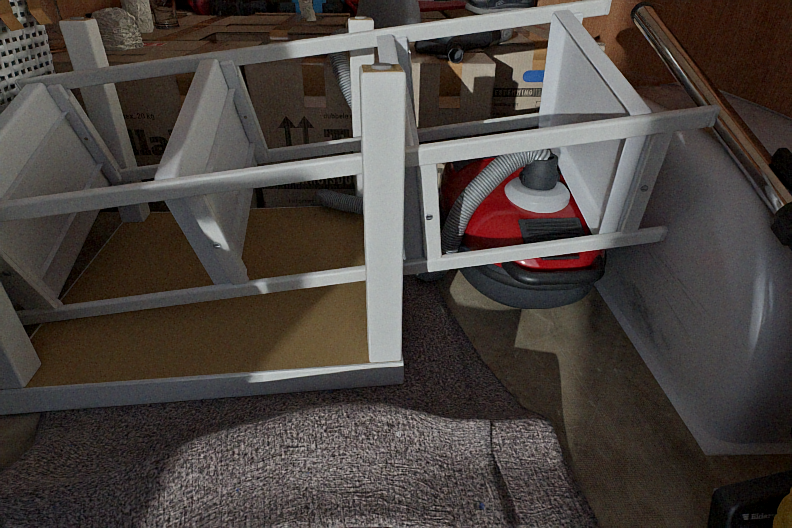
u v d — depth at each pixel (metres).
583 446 0.653
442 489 0.586
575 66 0.825
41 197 0.605
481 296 0.940
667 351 0.755
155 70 0.843
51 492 0.523
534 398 0.723
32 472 0.554
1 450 0.638
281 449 0.589
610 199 0.701
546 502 0.579
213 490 0.563
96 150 0.932
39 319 0.766
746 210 0.618
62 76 0.837
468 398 0.707
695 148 0.707
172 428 0.659
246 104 0.890
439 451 0.614
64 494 0.527
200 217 0.648
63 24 0.864
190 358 0.712
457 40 1.112
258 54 0.838
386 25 1.391
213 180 0.602
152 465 0.561
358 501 0.573
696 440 0.662
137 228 1.048
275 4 2.058
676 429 0.678
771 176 0.598
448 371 0.755
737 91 0.877
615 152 0.719
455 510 0.565
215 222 0.657
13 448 0.641
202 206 0.635
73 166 0.882
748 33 0.851
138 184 0.603
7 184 0.727
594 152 0.794
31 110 0.796
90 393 0.672
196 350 0.726
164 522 0.545
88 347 0.730
